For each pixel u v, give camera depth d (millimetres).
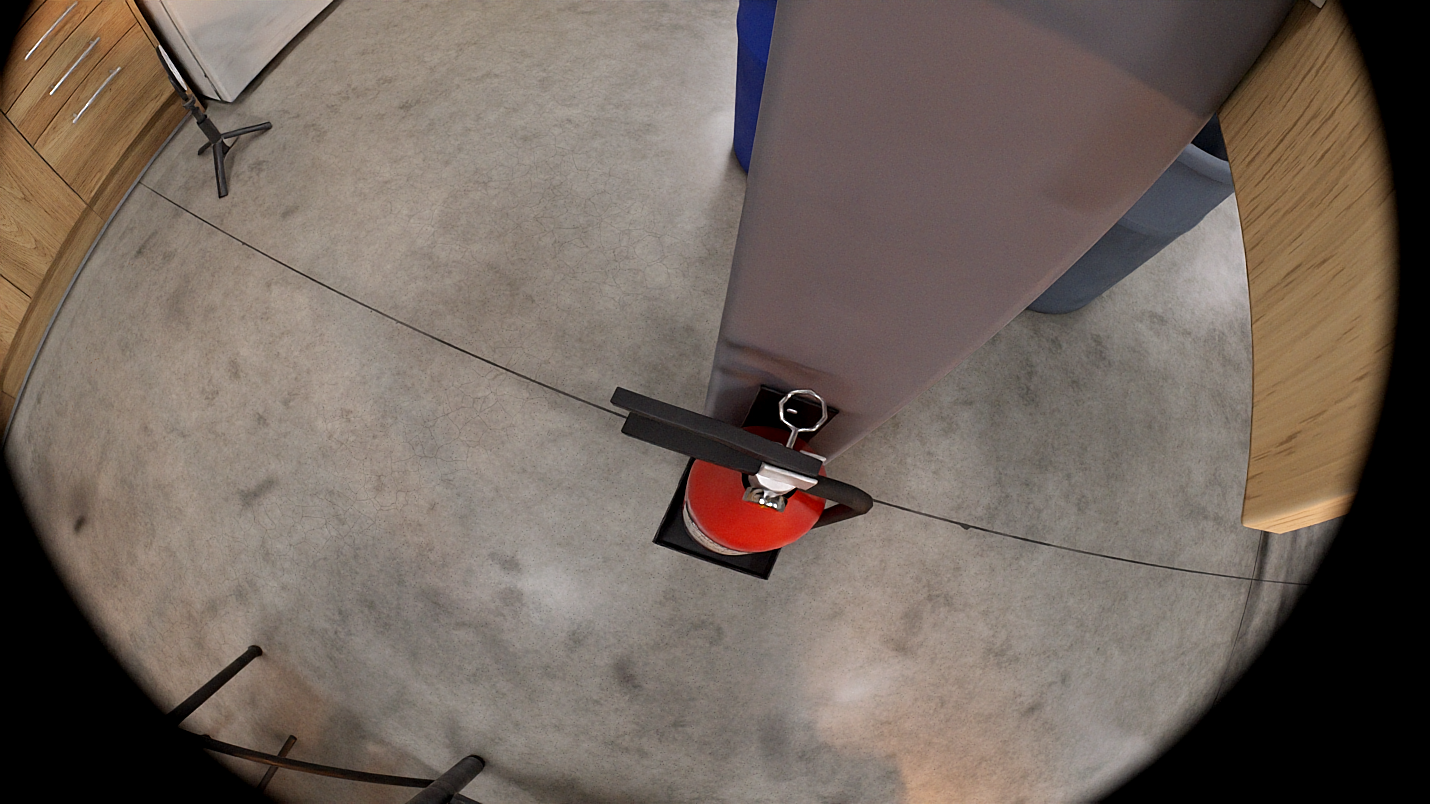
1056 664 830
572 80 1490
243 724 699
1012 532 977
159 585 826
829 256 279
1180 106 136
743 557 669
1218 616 819
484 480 1023
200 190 1325
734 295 352
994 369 1141
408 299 1191
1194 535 932
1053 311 1173
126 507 900
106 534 855
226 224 1273
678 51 1547
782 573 955
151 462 965
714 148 1389
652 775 756
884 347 337
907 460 1054
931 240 241
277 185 1330
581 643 885
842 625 905
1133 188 171
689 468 706
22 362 989
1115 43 132
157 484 943
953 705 810
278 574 892
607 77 1495
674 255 1253
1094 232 197
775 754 779
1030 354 1156
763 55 1002
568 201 1312
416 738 758
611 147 1385
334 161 1365
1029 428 1079
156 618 782
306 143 1396
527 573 944
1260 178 110
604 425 1082
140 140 1307
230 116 1456
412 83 1492
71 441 950
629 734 799
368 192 1319
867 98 191
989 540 972
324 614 865
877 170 219
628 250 1257
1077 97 153
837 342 353
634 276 1228
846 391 414
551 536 980
